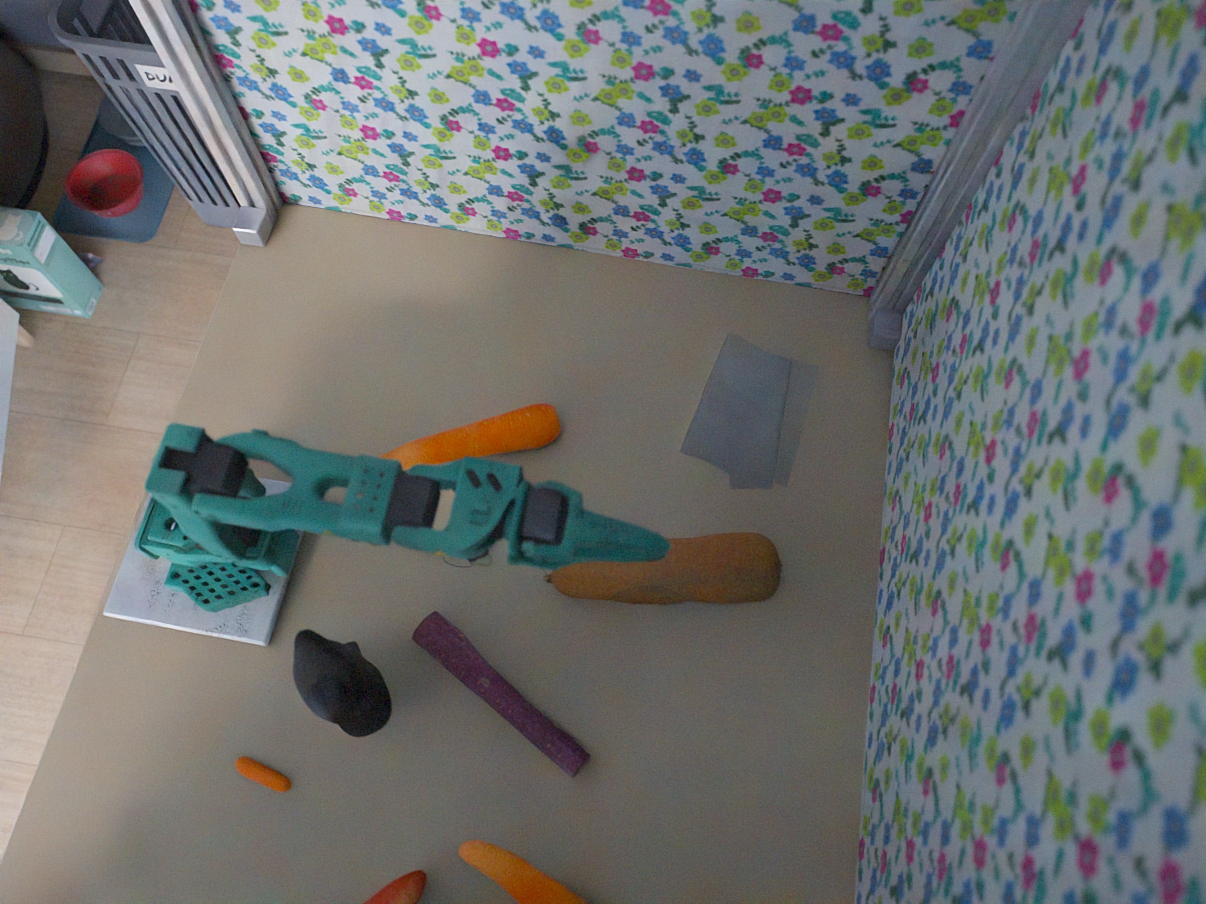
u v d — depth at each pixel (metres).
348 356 0.941
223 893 0.758
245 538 0.730
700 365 0.944
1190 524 0.387
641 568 0.805
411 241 0.993
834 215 0.868
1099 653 0.442
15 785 1.485
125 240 1.862
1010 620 0.551
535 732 0.784
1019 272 0.635
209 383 0.928
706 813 0.786
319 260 0.983
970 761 0.574
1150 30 0.502
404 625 0.841
